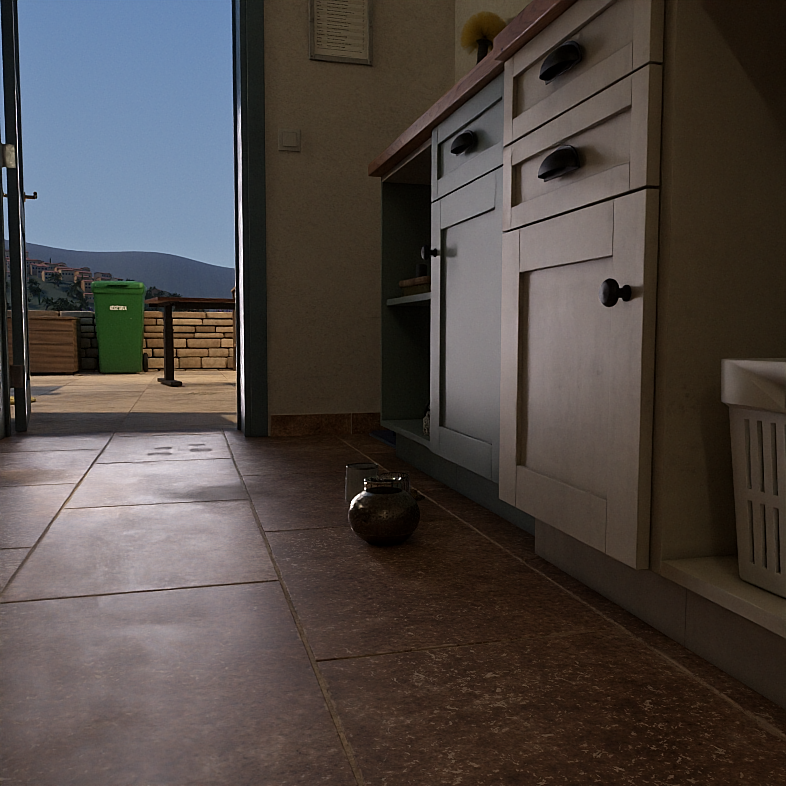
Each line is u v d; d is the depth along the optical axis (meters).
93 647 0.936
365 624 1.012
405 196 2.344
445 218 1.708
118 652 0.921
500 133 1.426
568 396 1.087
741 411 0.797
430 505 1.720
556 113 1.090
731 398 0.799
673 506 0.901
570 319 1.077
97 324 7.193
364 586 1.165
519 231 1.217
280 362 2.875
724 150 0.884
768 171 0.902
